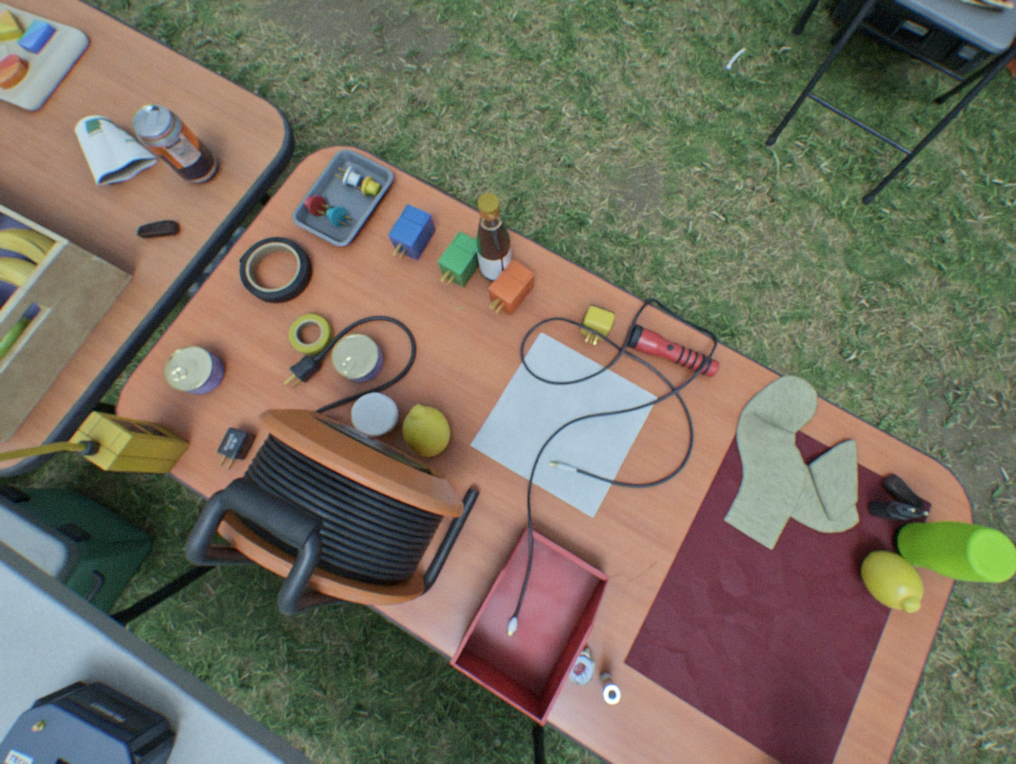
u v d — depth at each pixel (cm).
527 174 171.9
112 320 81.4
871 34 183.7
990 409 154.9
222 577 141.6
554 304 82.7
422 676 136.4
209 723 68.5
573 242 166.3
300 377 76.7
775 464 76.5
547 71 181.7
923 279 164.6
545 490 75.9
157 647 137.4
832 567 73.8
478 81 180.4
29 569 74.9
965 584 143.2
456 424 78.1
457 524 73.1
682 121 177.4
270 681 135.8
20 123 89.6
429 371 79.9
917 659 71.1
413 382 79.5
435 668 136.9
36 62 90.4
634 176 172.2
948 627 140.5
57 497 135.0
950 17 133.1
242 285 83.0
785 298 162.5
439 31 185.2
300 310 82.1
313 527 41.6
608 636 71.4
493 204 64.4
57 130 89.3
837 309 161.8
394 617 71.7
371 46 183.4
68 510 131.4
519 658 70.3
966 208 170.7
